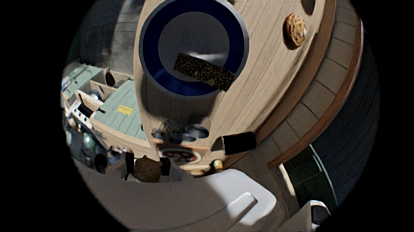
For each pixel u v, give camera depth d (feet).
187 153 1.416
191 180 0.197
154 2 0.333
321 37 0.565
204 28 0.484
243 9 0.494
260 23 0.568
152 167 0.199
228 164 1.948
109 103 1.408
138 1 1.325
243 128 1.326
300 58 0.795
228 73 0.495
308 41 0.670
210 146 1.496
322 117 0.559
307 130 0.745
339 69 0.431
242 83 0.875
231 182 0.232
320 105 0.656
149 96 0.769
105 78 2.202
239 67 0.535
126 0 0.983
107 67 2.267
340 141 1.022
